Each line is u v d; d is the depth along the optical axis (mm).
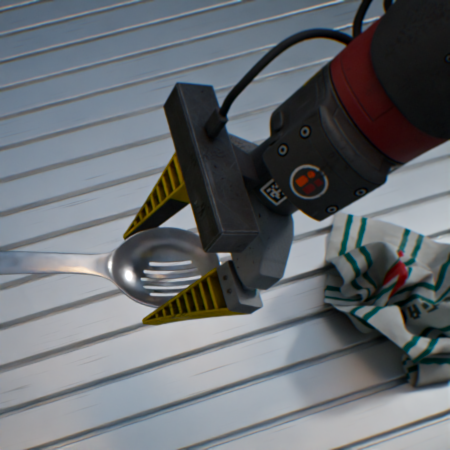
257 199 482
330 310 883
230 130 1003
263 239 475
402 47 372
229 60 1076
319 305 873
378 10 1107
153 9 1119
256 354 845
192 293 531
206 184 433
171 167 570
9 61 1084
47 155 990
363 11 420
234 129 1004
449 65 361
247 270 483
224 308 500
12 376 839
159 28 1099
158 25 1102
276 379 830
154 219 590
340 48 1071
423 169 964
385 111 392
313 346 848
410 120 385
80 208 947
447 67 361
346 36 419
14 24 1111
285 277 892
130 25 1104
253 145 509
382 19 388
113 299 883
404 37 371
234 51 1073
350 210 936
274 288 899
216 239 425
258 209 479
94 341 871
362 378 828
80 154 989
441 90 369
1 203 954
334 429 801
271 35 1087
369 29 403
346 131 394
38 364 845
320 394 820
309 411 823
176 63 1065
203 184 436
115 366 842
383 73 382
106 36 1102
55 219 940
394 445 791
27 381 836
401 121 391
